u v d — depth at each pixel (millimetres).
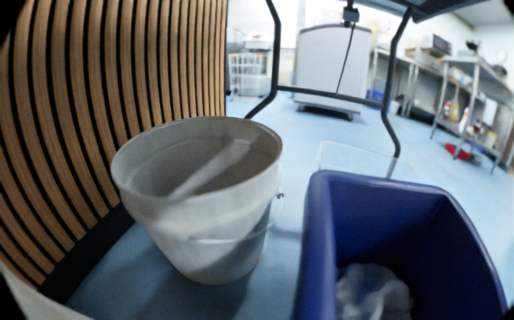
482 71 482
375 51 1769
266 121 1179
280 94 2371
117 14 190
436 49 1443
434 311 105
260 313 232
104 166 274
